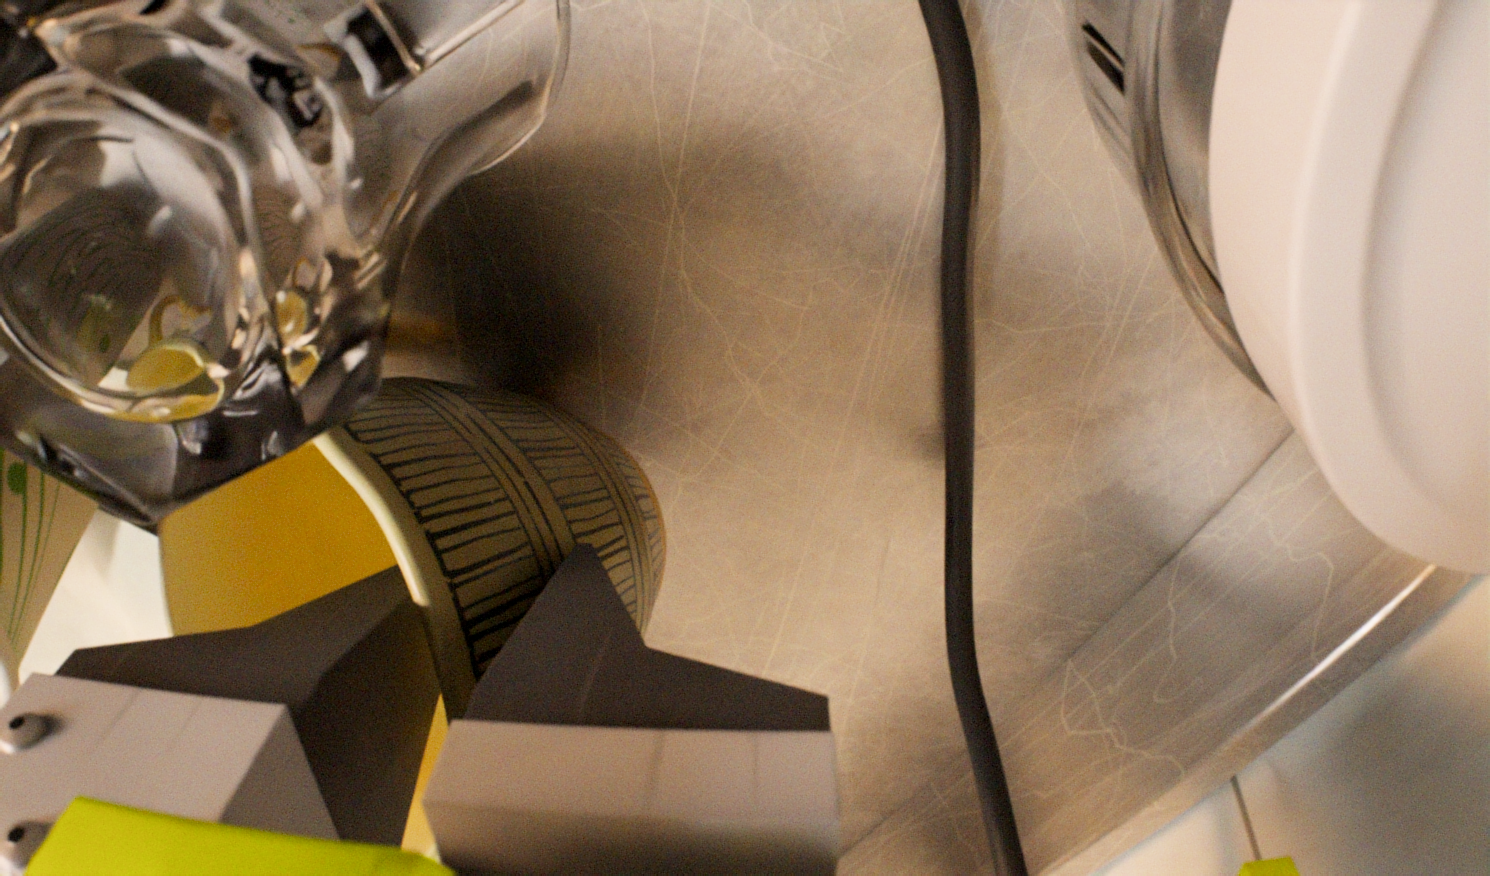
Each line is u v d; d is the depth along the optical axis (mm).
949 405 202
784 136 170
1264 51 67
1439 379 77
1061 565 243
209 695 89
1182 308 191
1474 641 164
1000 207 178
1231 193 78
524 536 141
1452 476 85
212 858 54
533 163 173
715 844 77
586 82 163
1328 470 83
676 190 177
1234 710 198
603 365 204
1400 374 77
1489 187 64
